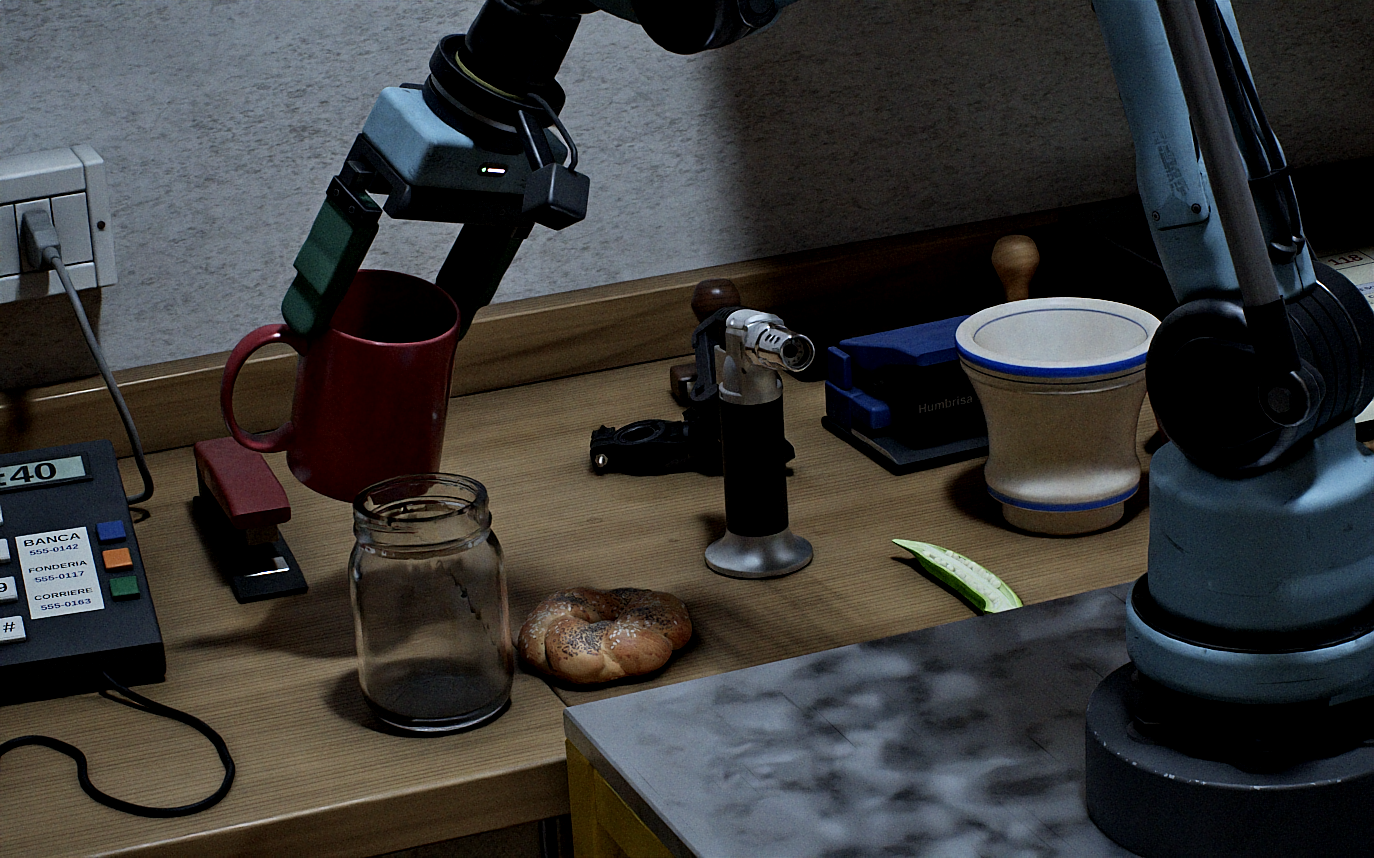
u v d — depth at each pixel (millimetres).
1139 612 1440
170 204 2062
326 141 2087
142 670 1748
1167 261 1393
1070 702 1590
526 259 2164
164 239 2068
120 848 1576
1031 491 1861
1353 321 1394
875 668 1640
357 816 1615
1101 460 1855
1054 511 1860
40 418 2044
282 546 1903
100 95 2023
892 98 2223
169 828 1594
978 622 1684
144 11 2016
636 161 2170
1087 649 1646
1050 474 1855
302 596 1853
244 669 1765
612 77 2144
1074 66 2266
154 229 2064
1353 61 2349
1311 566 1391
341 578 1875
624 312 2168
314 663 1768
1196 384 1378
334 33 2066
